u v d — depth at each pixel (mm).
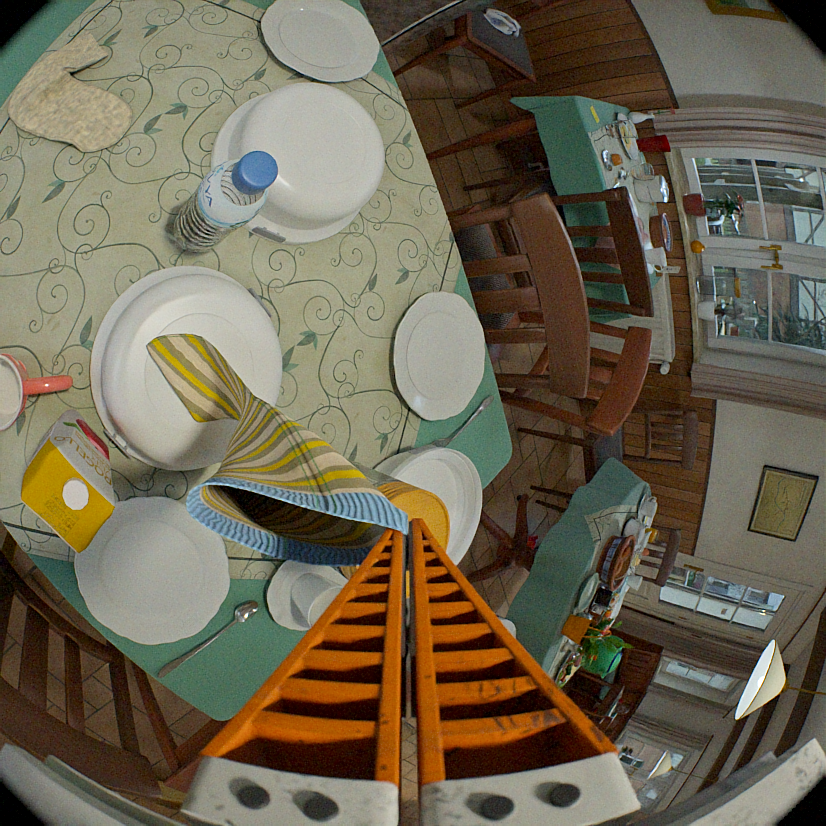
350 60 472
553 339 782
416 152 601
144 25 254
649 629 3194
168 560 437
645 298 1037
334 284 551
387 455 660
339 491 161
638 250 944
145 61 286
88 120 266
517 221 677
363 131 438
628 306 1112
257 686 546
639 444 2516
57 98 220
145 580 415
